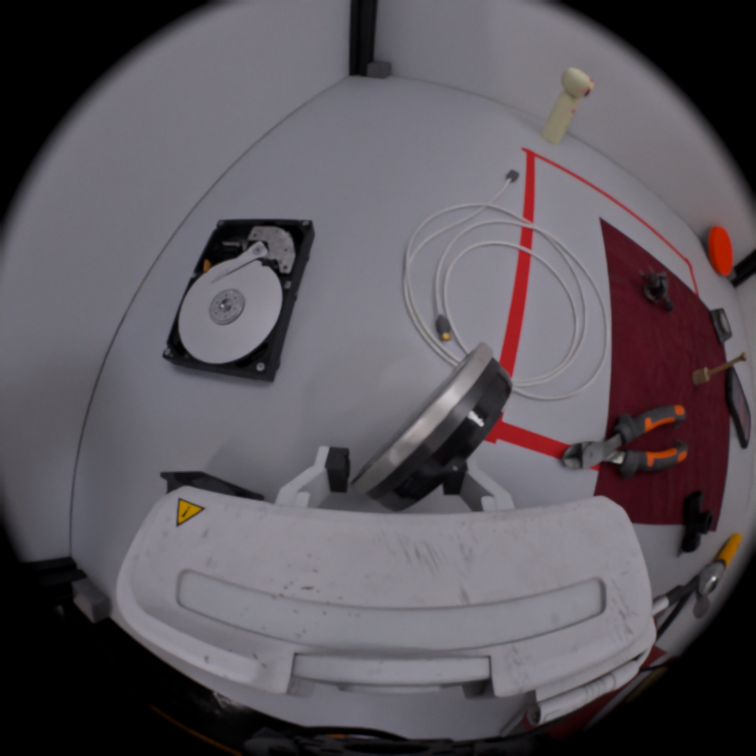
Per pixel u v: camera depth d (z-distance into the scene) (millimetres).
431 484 118
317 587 74
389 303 249
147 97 111
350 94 365
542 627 58
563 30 154
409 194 288
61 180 82
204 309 215
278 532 91
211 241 235
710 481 218
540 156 342
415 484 119
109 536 172
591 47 159
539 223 293
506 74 326
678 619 153
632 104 228
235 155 290
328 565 82
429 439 115
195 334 209
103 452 195
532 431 228
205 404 217
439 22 245
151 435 206
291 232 251
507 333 249
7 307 73
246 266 227
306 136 316
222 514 95
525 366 242
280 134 318
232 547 83
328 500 206
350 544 89
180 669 135
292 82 285
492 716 138
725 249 301
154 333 230
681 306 289
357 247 263
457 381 118
